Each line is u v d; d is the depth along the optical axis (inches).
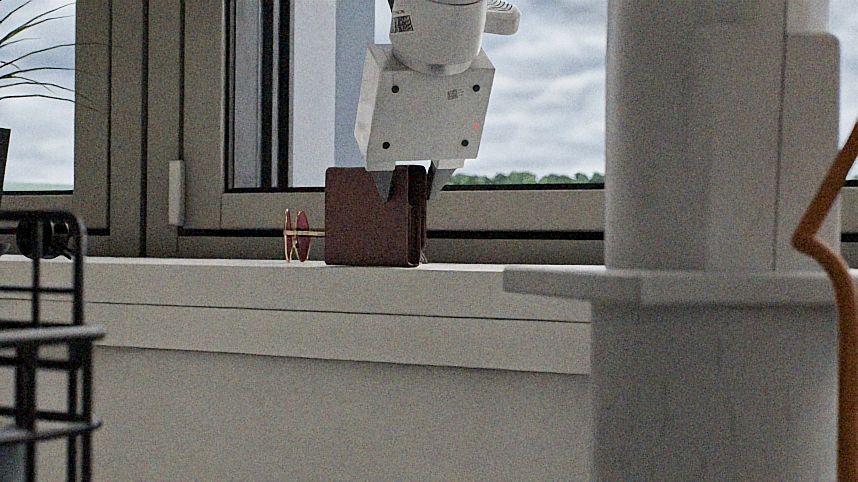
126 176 68.94
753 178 20.86
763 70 20.90
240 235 69.25
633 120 21.70
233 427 49.90
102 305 51.97
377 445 46.89
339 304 46.72
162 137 67.80
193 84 66.90
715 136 20.66
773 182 20.96
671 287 19.44
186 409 50.97
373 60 43.65
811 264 21.17
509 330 43.56
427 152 45.52
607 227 22.53
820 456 21.22
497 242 58.72
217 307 49.38
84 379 17.98
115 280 51.66
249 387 49.55
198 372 50.70
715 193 20.67
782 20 21.00
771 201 20.95
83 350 17.99
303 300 47.45
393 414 46.58
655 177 21.35
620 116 22.00
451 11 41.81
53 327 19.05
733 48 20.74
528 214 58.04
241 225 65.45
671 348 20.96
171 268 50.33
